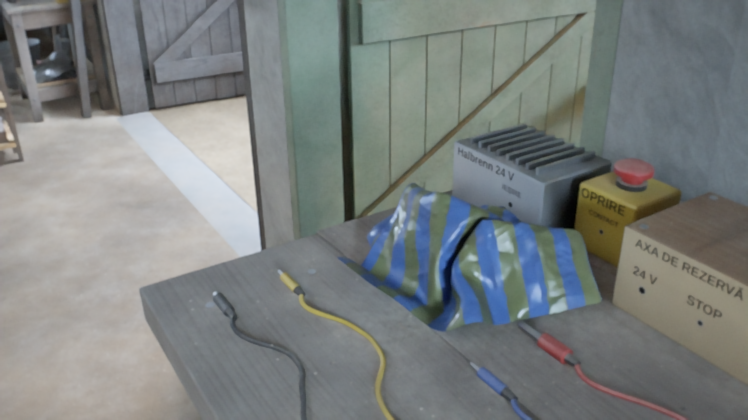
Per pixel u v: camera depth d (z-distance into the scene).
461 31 2.028
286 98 1.840
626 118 0.914
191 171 3.089
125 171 3.112
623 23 0.879
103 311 2.125
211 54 3.897
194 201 2.819
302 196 1.954
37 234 2.581
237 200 2.817
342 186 2.018
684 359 0.572
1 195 2.899
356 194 2.059
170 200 2.834
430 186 2.199
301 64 1.795
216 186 2.941
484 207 0.704
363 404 0.531
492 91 2.180
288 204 2.017
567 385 0.546
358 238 0.767
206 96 3.981
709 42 0.784
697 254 0.561
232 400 0.536
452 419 0.515
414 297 0.654
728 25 0.759
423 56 1.992
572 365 0.560
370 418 0.517
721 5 0.759
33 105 3.686
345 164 2.143
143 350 1.951
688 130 0.837
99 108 3.945
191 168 3.120
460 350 0.589
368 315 0.636
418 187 0.700
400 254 0.680
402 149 2.083
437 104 2.086
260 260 0.727
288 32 1.741
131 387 1.810
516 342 0.597
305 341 0.602
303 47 1.779
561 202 0.742
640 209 0.665
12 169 3.154
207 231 2.589
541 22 2.175
